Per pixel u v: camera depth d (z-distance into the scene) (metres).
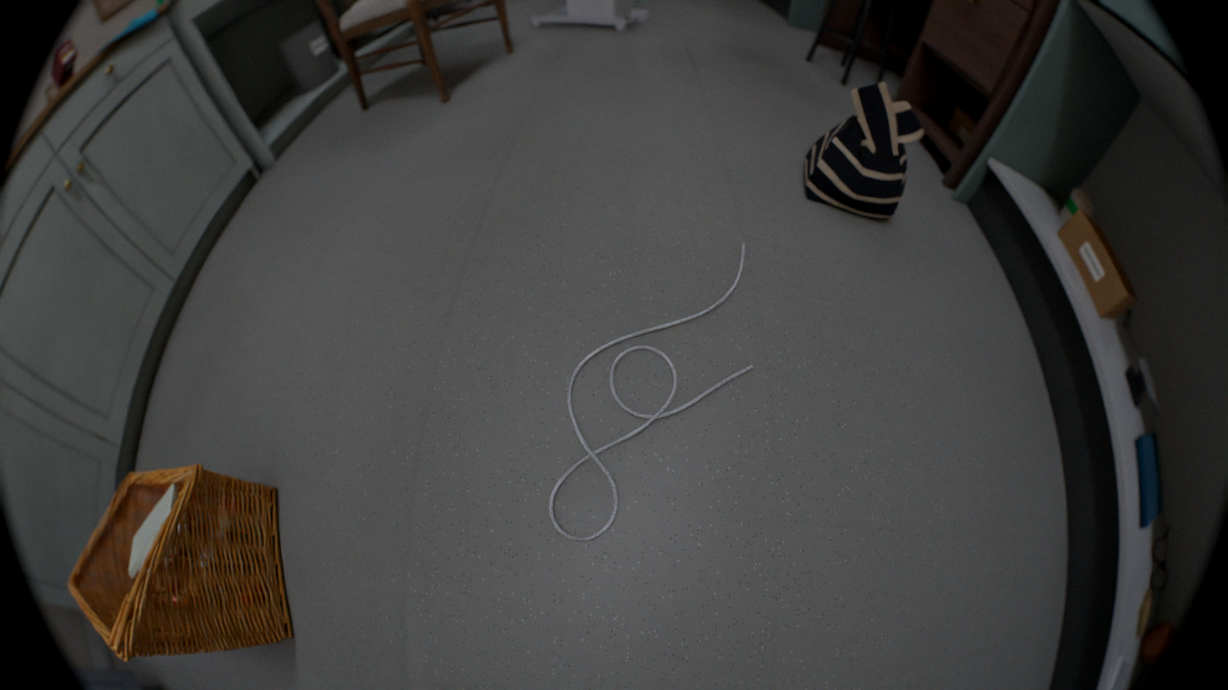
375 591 0.332
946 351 0.460
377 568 0.347
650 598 0.341
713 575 0.349
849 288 0.519
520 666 0.300
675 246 0.559
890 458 0.393
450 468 0.412
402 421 0.440
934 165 0.727
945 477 0.368
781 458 0.407
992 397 0.414
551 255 0.558
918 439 0.400
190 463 0.382
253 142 0.751
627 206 0.604
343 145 0.833
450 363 0.478
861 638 0.286
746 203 0.606
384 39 1.286
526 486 0.403
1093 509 0.202
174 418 0.425
